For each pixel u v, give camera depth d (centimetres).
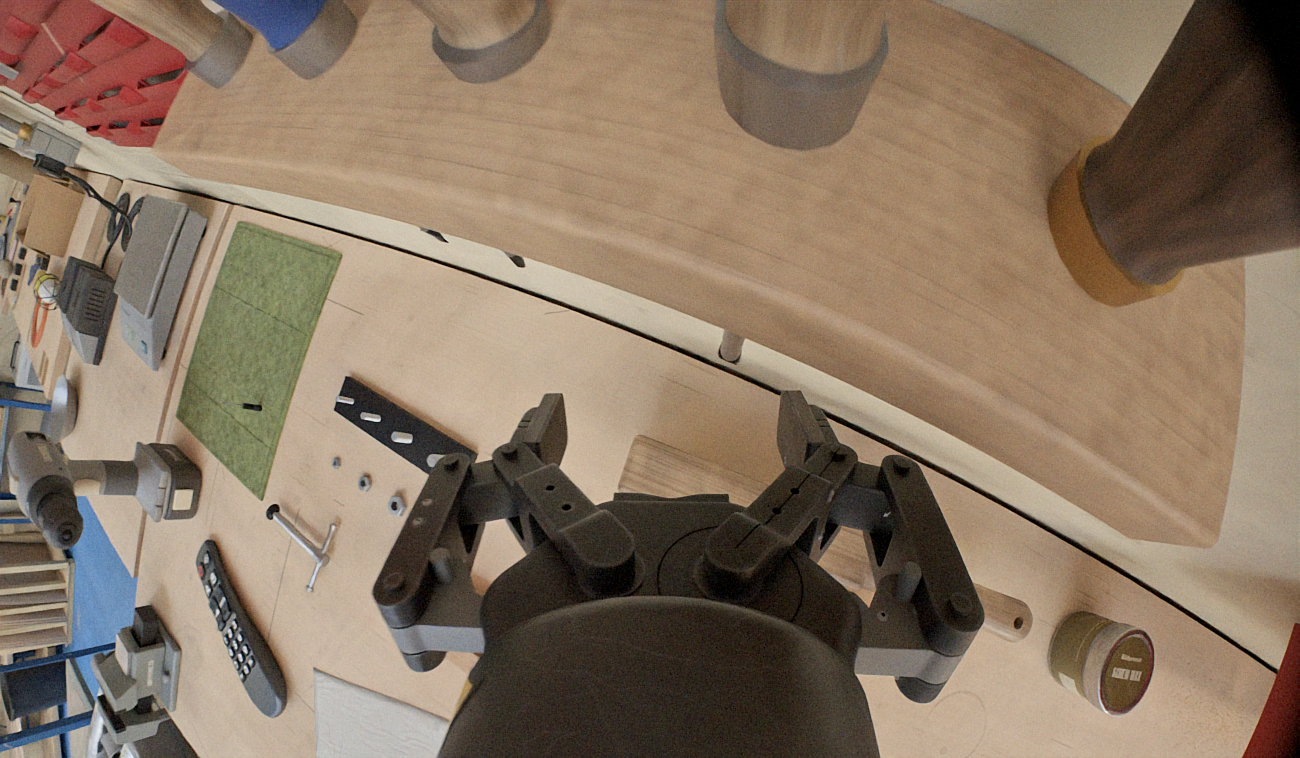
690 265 5.5
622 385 36.0
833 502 10.9
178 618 52.0
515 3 5.5
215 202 56.3
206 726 49.4
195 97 10.0
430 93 6.9
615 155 5.8
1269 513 6.1
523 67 6.4
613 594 9.1
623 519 11.2
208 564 47.2
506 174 6.3
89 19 10.0
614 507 11.6
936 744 26.2
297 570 44.7
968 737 25.4
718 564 8.4
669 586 9.2
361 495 42.6
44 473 30.6
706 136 5.5
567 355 37.5
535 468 13.3
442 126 6.7
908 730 27.2
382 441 41.1
